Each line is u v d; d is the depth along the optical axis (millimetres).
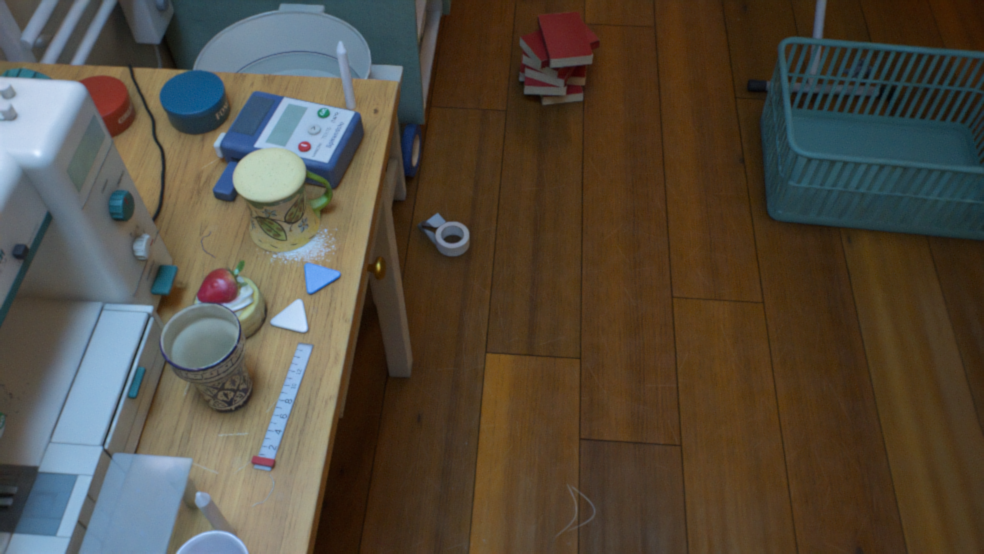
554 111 2297
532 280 1975
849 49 2096
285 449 915
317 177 1049
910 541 1623
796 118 2275
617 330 1897
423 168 2178
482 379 1825
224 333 906
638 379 1825
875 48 2078
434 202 2112
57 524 794
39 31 1346
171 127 1195
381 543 1620
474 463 1715
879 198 2114
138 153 1166
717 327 1901
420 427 1761
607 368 1841
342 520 1647
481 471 1705
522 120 2278
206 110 1158
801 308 1930
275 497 884
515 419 1771
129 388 884
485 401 1795
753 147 2220
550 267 1997
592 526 1640
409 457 1722
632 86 2354
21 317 923
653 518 1649
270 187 997
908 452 1728
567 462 1716
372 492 1680
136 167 1151
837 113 2249
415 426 1762
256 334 998
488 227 2066
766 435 1750
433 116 2286
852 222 2043
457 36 2477
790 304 1937
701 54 2431
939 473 1702
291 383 958
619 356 1858
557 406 1788
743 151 2212
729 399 1798
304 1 1854
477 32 2487
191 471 900
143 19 1730
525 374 1832
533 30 2492
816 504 1665
